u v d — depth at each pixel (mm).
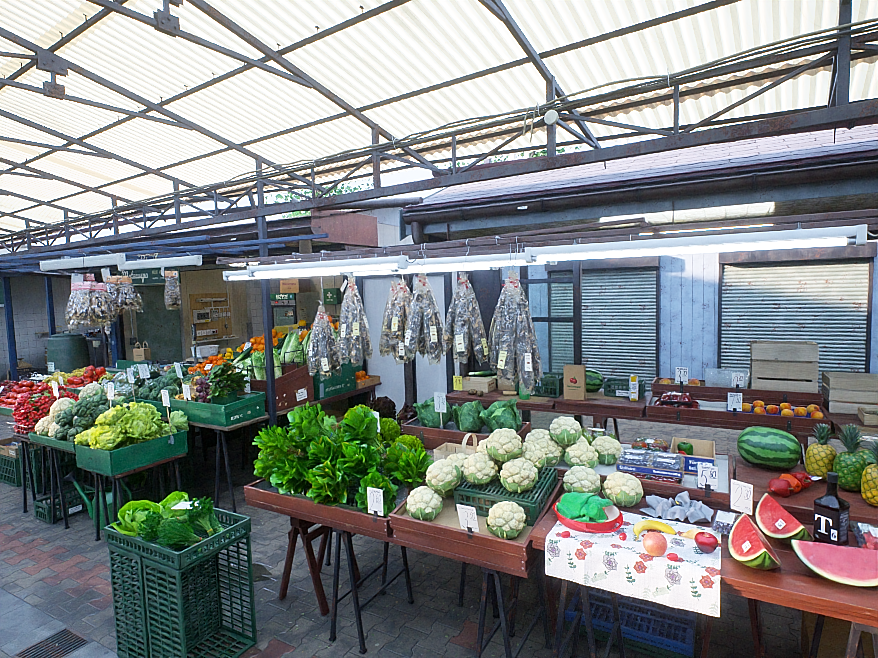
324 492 2552
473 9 2404
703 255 7817
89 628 2875
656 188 3196
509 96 3099
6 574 3470
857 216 1862
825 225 2203
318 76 3073
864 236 1869
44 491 4861
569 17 2403
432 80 2996
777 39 2396
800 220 1945
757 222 2012
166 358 9215
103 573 3445
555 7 2335
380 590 2781
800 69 2187
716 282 7761
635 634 2551
